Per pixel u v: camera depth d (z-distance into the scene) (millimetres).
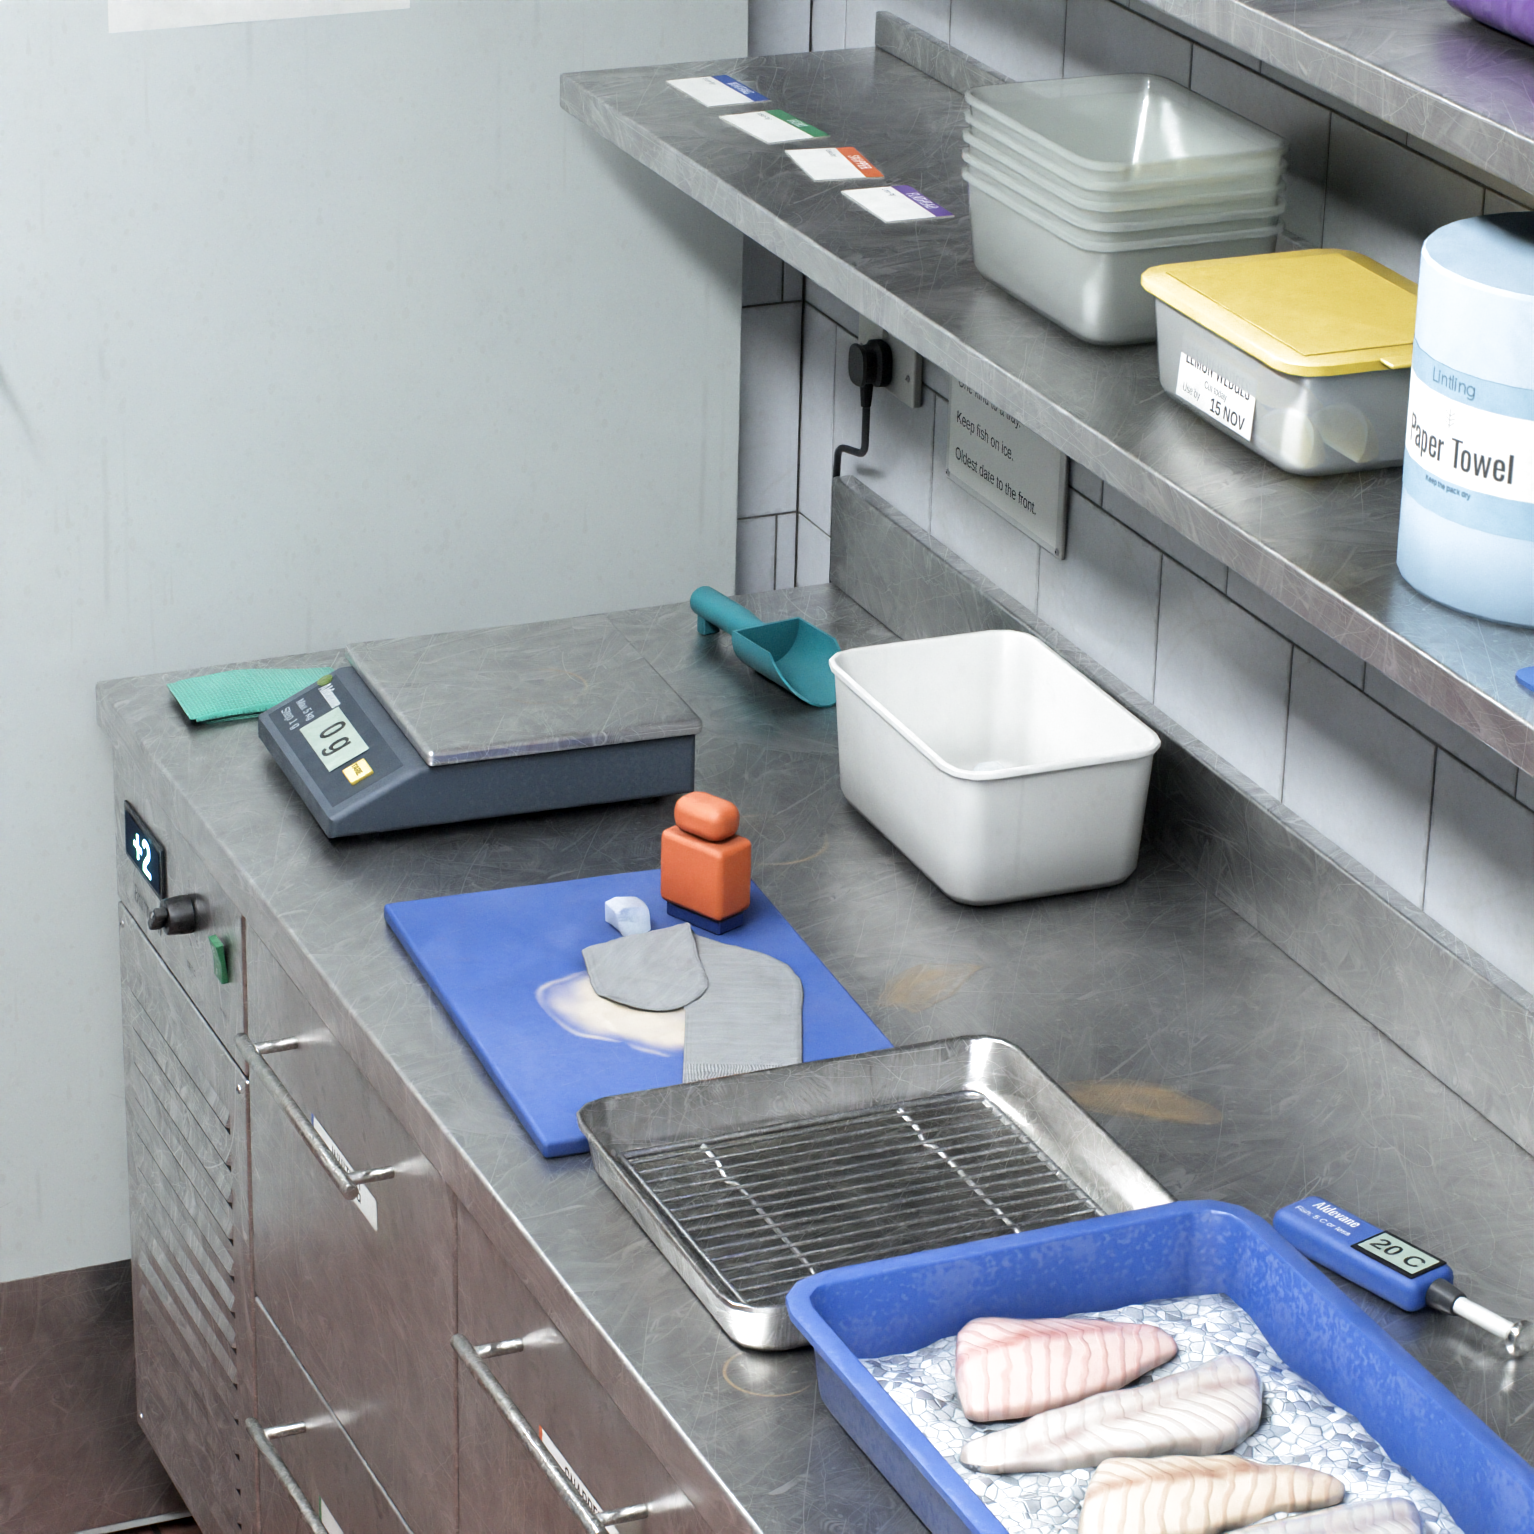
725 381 4062
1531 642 2633
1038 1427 2701
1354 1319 2760
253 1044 3442
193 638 3945
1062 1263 2851
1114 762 3446
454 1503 3249
